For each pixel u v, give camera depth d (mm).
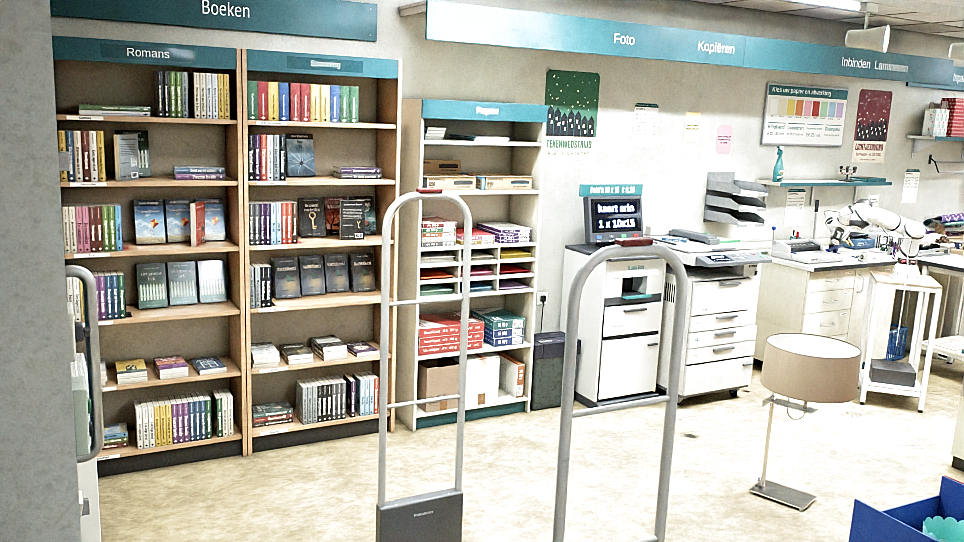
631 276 5055
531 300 4924
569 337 1982
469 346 4776
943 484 2712
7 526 451
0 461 443
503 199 5072
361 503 3803
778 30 5937
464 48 4764
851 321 5937
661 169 5653
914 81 6172
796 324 5736
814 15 5955
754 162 6072
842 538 3659
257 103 3966
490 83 4889
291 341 4578
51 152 427
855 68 5827
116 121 3938
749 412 5207
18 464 448
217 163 4203
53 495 459
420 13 4593
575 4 5069
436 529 3376
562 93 5145
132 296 4125
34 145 422
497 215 5073
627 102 5404
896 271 5360
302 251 4510
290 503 3774
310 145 4373
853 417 5192
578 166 5312
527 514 3764
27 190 425
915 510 2675
